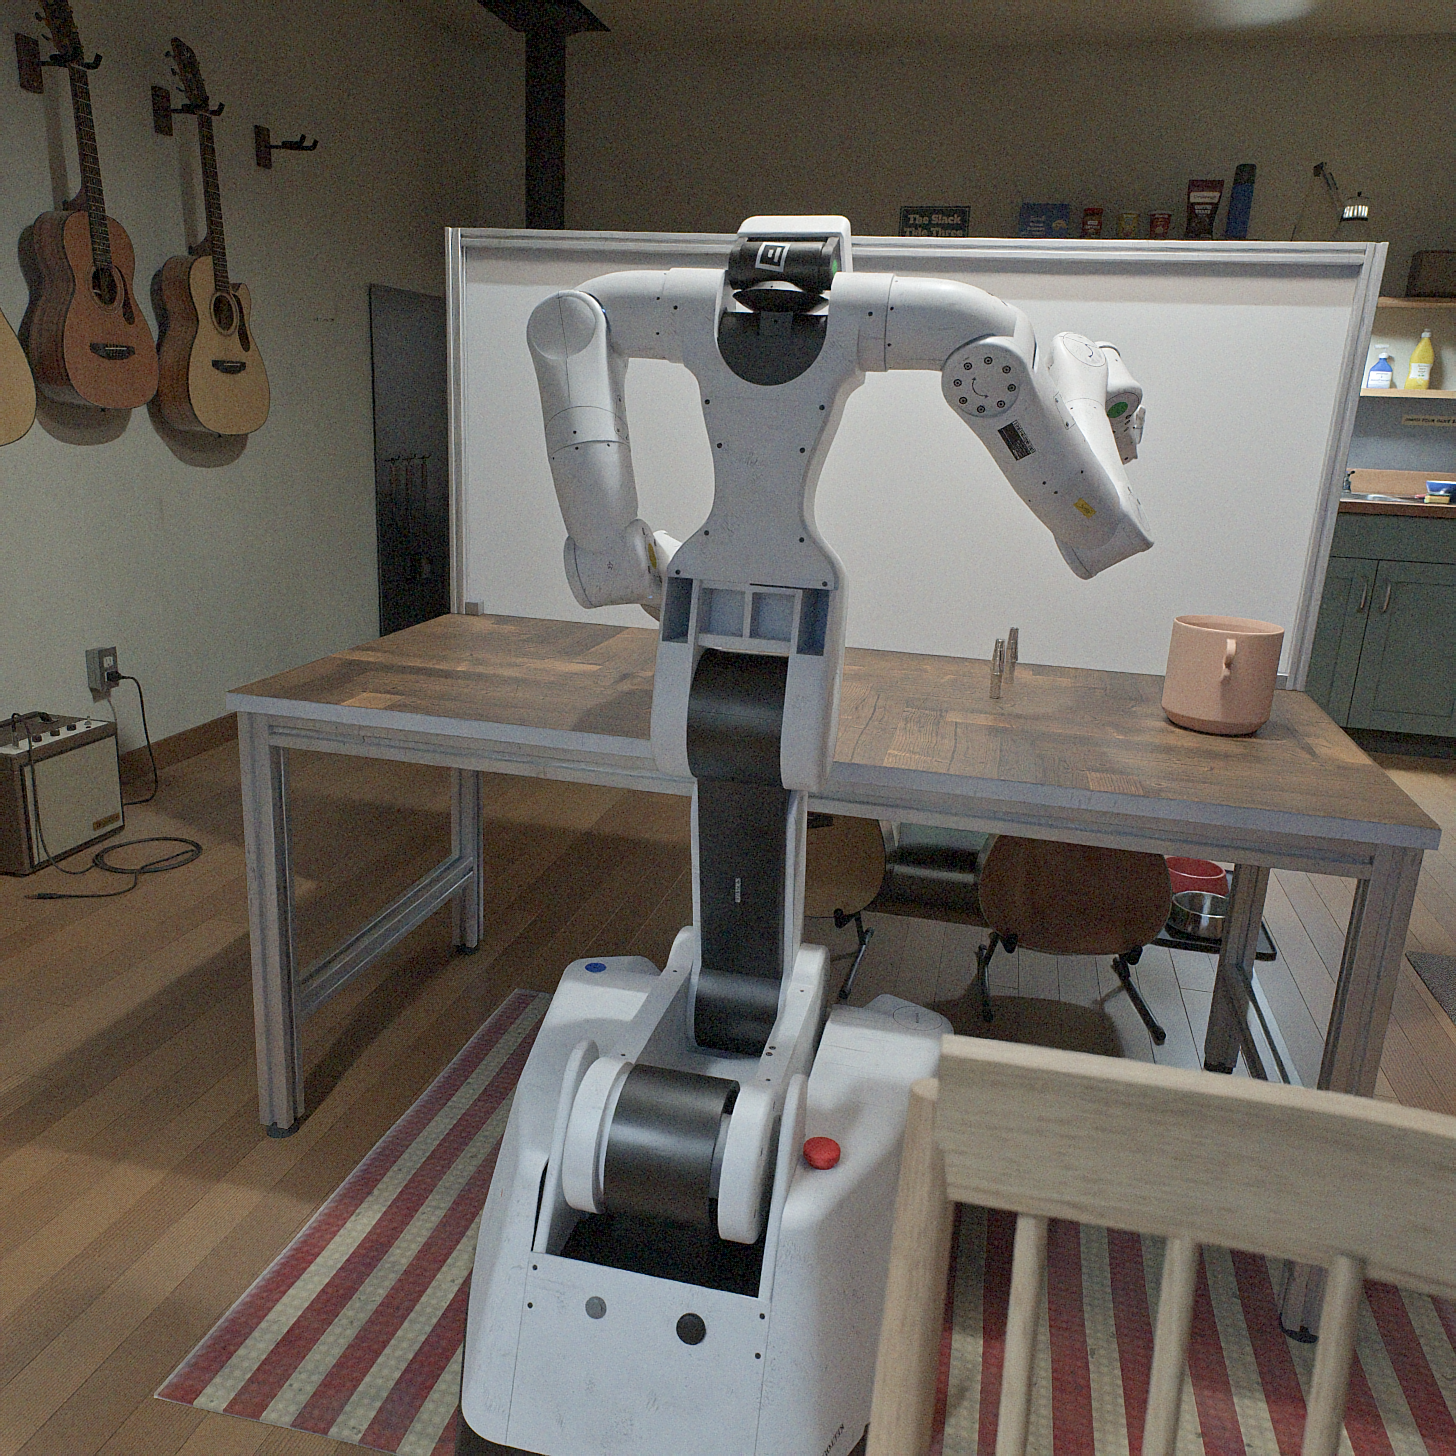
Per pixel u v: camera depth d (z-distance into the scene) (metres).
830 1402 1.239
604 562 1.342
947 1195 0.584
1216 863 3.334
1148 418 2.066
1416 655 4.369
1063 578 2.162
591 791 3.671
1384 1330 1.645
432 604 5.251
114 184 3.275
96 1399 1.443
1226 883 3.095
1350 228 4.140
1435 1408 1.522
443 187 5.028
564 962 2.570
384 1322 1.566
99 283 3.162
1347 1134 0.535
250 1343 1.524
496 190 5.311
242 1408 1.431
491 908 2.817
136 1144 1.909
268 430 4.036
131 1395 1.450
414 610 5.097
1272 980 2.654
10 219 2.964
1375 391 4.601
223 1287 1.622
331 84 4.191
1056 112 4.737
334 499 4.466
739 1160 1.205
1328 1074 1.532
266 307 3.960
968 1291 1.669
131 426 3.422
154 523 3.552
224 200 3.710
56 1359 1.498
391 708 1.701
